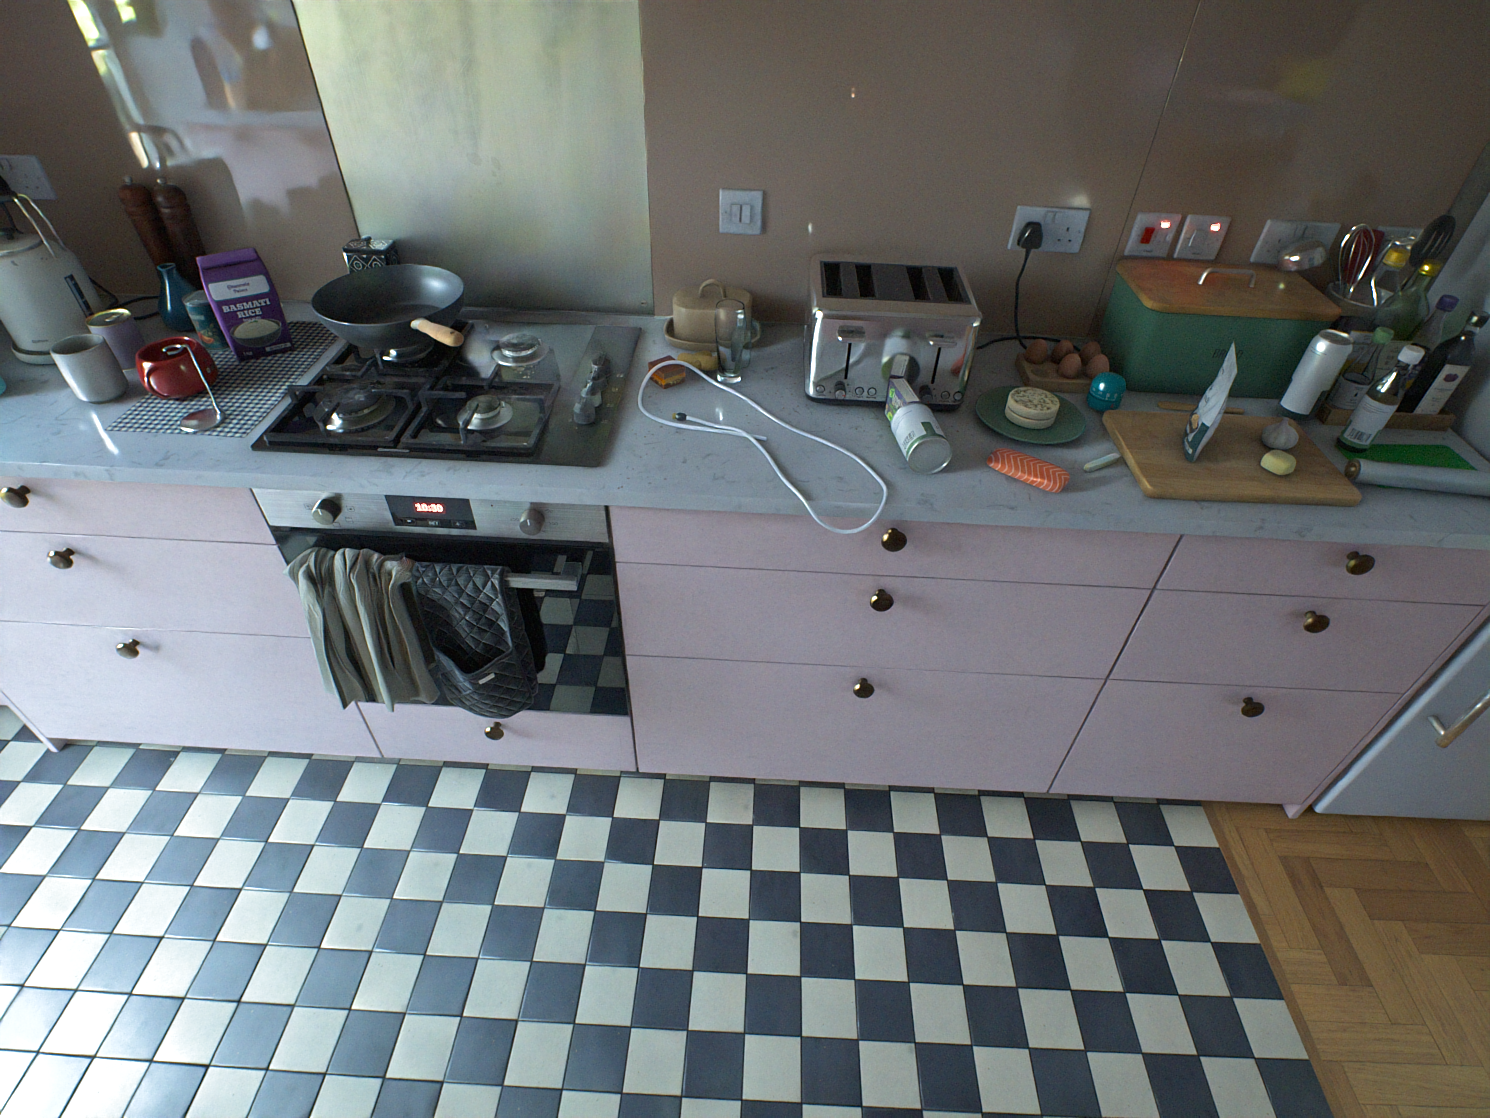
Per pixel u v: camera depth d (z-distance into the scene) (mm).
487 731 1692
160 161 1547
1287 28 1327
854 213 1564
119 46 1414
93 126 1507
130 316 1464
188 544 1399
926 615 1443
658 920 1634
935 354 1382
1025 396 1432
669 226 1596
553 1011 1497
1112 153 1471
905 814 1835
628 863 1726
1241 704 1578
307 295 1726
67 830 1734
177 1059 1412
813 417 1438
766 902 1669
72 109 1487
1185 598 1388
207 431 1342
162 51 1417
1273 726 1622
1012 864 1750
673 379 1496
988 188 1522
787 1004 1520
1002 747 1707
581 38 1385
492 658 1479
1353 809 1804
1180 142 1453
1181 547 1311
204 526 1369
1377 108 1400
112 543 1405
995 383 1555
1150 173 1491
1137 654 1491
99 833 1731
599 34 1380
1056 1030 1499
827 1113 1387
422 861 1712
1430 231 1410
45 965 1522
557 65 1414
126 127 1506
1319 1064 1463
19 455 1277
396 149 1520
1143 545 1311
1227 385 1244
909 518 1265
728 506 1264
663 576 1404
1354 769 1713
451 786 1852
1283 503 1282
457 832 1765
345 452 1298
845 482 1290
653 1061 1440
